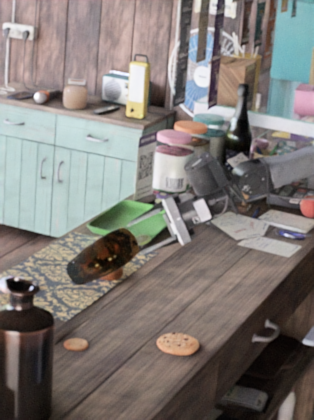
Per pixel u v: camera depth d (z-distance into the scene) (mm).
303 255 2778
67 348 2153
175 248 2754
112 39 5127
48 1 5217
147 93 4837
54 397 1958
